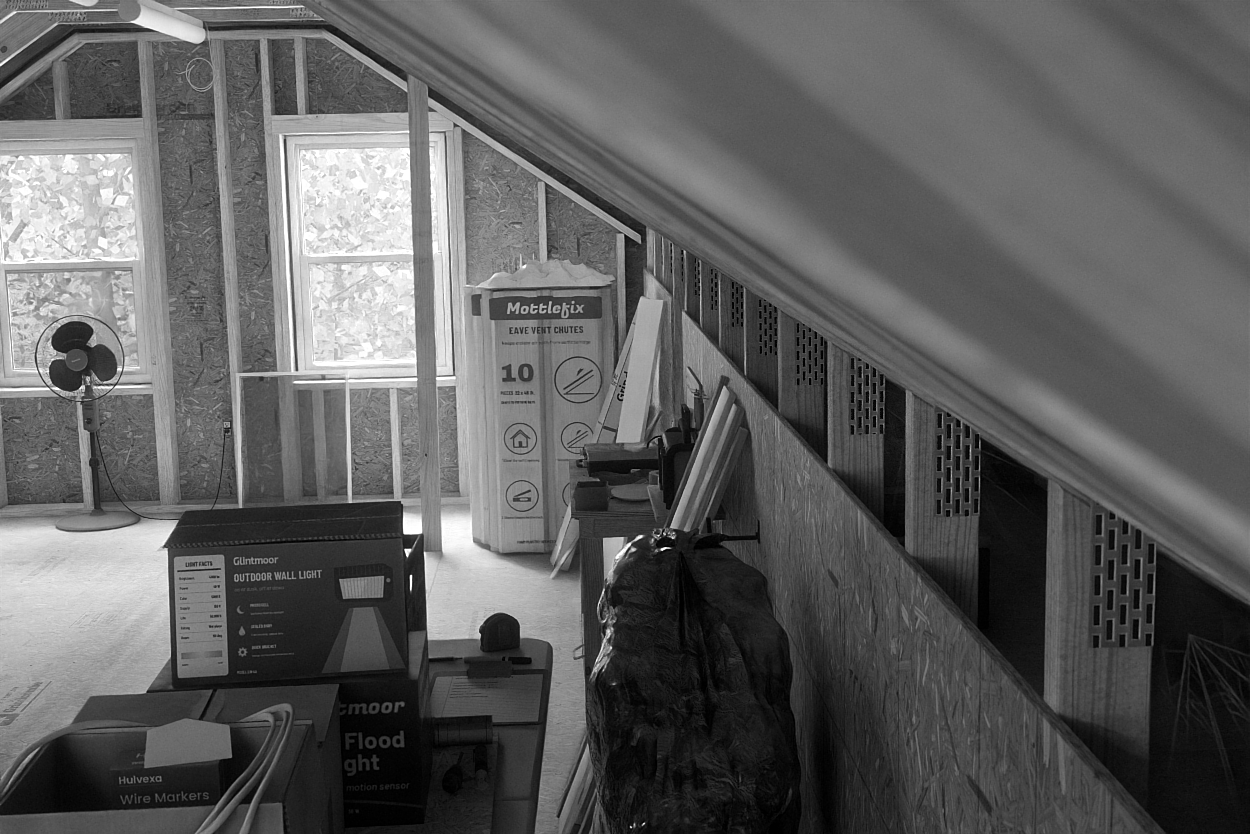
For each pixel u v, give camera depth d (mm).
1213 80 180
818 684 2808
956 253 182
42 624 6337
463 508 8353
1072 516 1447
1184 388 185
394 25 768
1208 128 181
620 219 8409
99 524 8022
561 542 6998
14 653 5956
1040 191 181
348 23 1358
